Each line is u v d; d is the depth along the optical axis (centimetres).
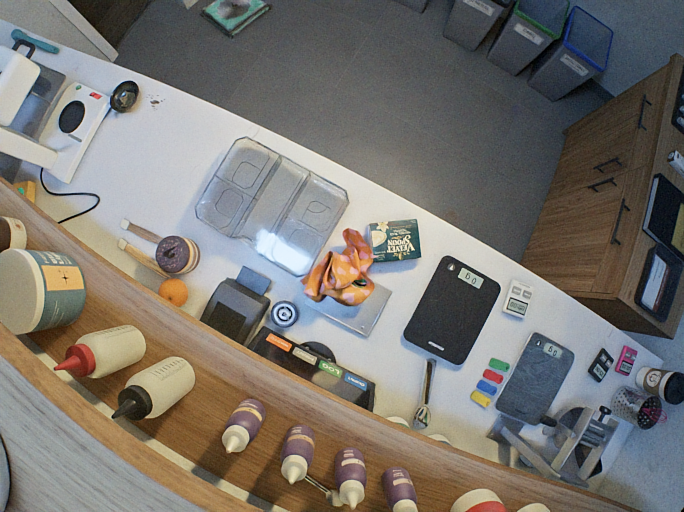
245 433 39.3
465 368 86.4
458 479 48.0
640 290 84.6
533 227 180.7
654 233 85.0
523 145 183.0
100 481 16.9
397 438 48.4
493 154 182.6
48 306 39.8
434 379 86.2
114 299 49.3
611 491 79.7
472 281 85.6
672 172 89.3
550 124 183.8
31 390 17.2
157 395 37.5
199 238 87.8
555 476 55.9
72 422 17.1
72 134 81.0
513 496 47.7
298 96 183.9
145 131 89.3
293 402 48.6
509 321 86.9
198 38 186.0
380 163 182.1
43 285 38.8
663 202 85.5
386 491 43.1
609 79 166.2
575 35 151.6
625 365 84.3
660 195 85.6
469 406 85.8
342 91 184.1
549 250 147.2
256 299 79.6
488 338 86.7
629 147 109.6
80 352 35.2
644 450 77.4
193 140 89.1
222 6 180.3
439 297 85.4
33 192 87.7
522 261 169.2
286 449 41.2
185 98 89.7
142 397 35.1
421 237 88.0
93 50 164.9
